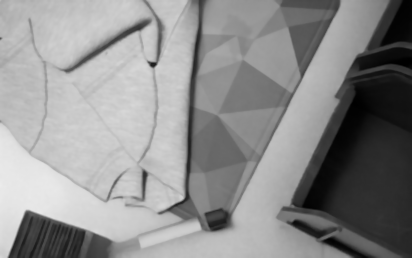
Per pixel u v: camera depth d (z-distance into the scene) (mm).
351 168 627
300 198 569
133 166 621
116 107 638
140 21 643
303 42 657
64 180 634
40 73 653
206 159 634
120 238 621
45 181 634
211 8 667
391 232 613
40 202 630
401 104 579
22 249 574
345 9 666
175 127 625
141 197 619
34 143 638
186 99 632
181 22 644
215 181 629
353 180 624
